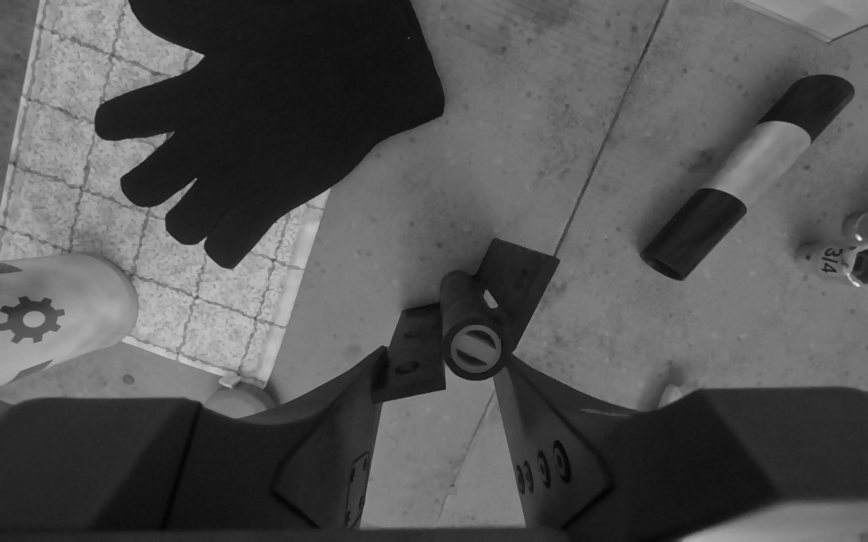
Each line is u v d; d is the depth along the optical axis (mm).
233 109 186
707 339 215
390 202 202
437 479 230
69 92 188
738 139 197
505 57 190
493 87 192
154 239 201
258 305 207
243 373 214
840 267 180
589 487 58
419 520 235
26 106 189
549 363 217
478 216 203
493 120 195
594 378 219
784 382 220
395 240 205
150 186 192
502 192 201
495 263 170
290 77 183
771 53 190
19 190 196
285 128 188
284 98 185
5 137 196
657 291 210
